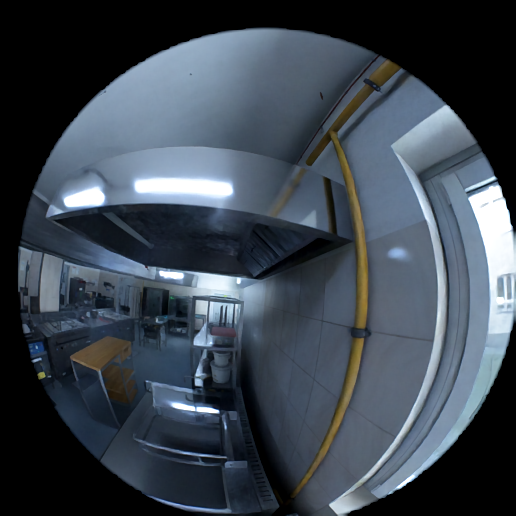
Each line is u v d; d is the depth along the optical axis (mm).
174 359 3113
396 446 124
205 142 814
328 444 247
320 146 526
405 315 239
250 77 302
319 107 482
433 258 180
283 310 975
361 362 331
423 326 187
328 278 562
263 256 1025
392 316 274
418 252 218
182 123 580
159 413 636
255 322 1778
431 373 156
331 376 432
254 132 754
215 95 410
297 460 379
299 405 562
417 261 221
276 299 1139
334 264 533
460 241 171
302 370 623
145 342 3318
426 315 185
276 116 606
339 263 505
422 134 122
